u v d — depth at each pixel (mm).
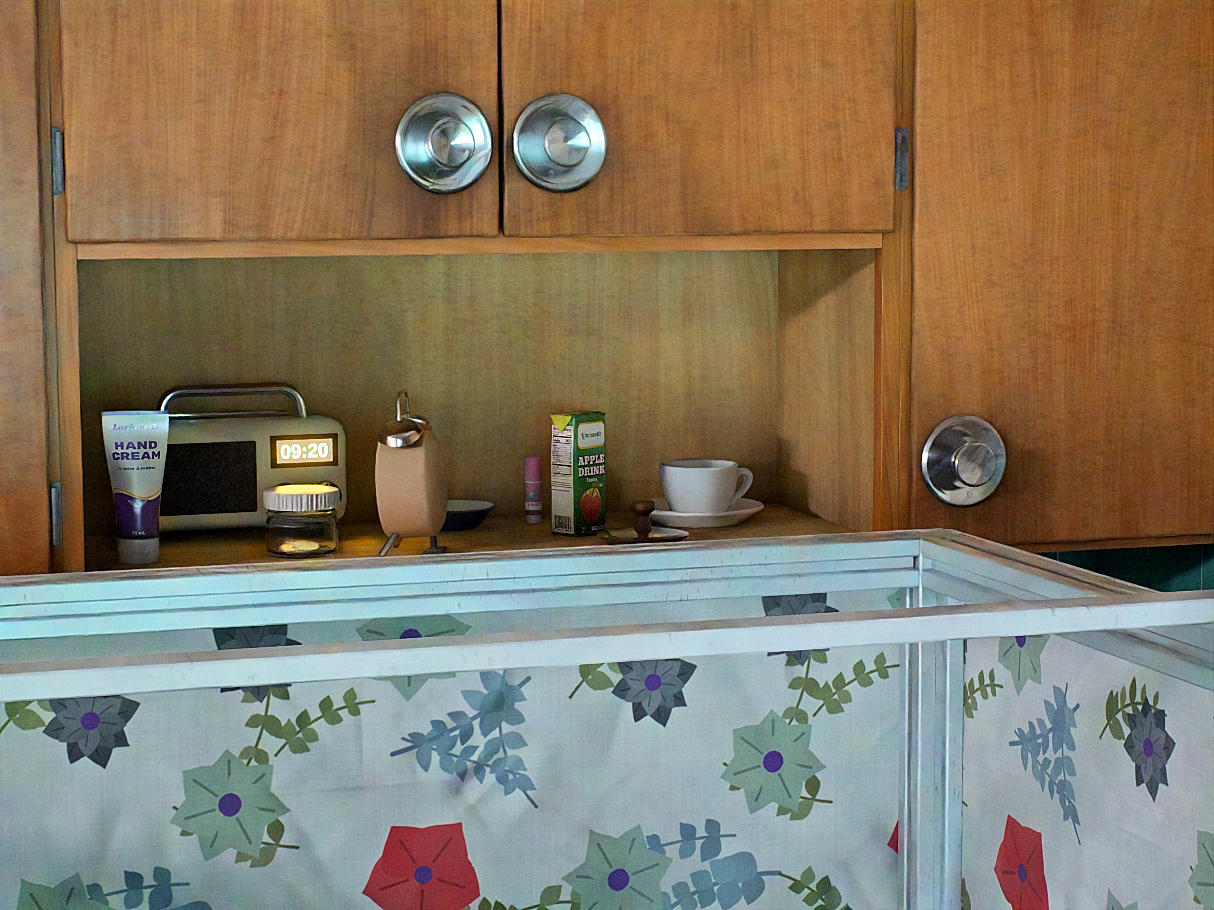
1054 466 2546
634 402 2725
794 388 2728
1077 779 1933
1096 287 2540
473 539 2529
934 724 2105
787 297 2737
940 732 2118
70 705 1927
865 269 2541
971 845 2109
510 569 1981
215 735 1963
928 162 2471
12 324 2225
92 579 1891
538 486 2639
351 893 2009
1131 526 2579
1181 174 2556
